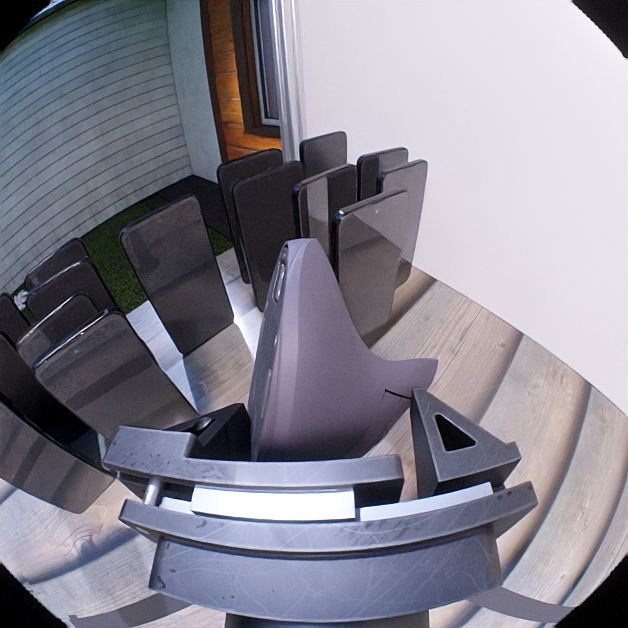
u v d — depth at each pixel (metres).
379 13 0.204
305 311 0.091
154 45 1.583
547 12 0.068
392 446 0.251
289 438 0.091
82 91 1.395
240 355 0.330
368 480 0.060
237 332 0.353
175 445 0.074
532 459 0.214
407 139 0.305
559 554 0.123
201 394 0.297
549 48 0.107
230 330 0.355
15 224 1.518
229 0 1.041
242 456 0.111
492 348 0.313
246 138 1.846
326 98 0.345
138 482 0.072
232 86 1.591
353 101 0.321
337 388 0.095
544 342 0.300
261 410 0.094
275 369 0.088
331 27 0.255
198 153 2.441
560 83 0.128
